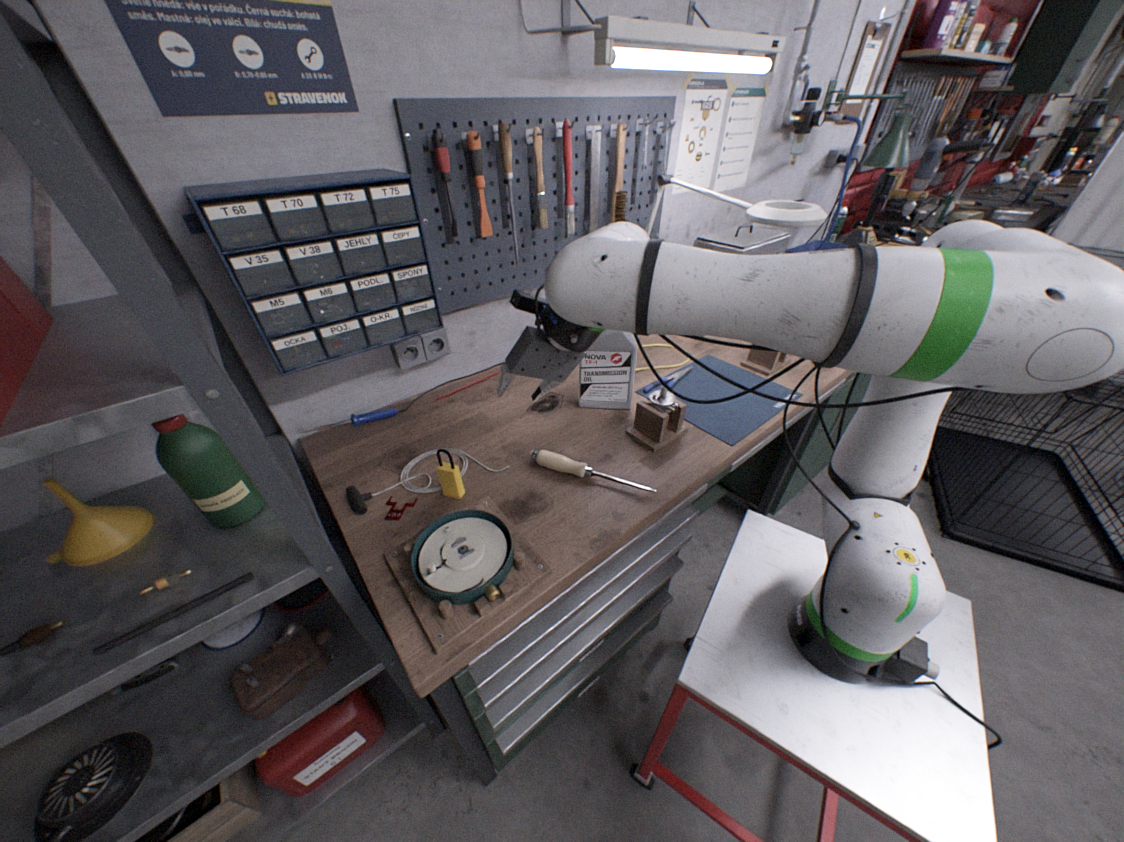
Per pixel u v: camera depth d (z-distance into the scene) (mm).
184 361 430
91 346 524
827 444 1721
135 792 736
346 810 1122
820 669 690
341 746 1023
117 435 776
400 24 743
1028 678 1342
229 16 617
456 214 949
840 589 617
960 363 363
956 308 344
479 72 857
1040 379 351
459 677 684
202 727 814
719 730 1247
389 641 877
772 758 1192
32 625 595
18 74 293
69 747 793
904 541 595
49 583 649
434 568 637
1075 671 1356
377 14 718
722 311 423
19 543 712
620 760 1196
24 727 510
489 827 1090
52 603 622
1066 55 2632
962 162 3175
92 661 554
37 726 519
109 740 798
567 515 774
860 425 651
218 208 606
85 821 701
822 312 383
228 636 923
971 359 357
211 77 635
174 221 686
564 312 483
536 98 935
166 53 598
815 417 1422
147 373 465
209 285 753
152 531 727
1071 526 1798
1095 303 318
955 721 632
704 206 1513
